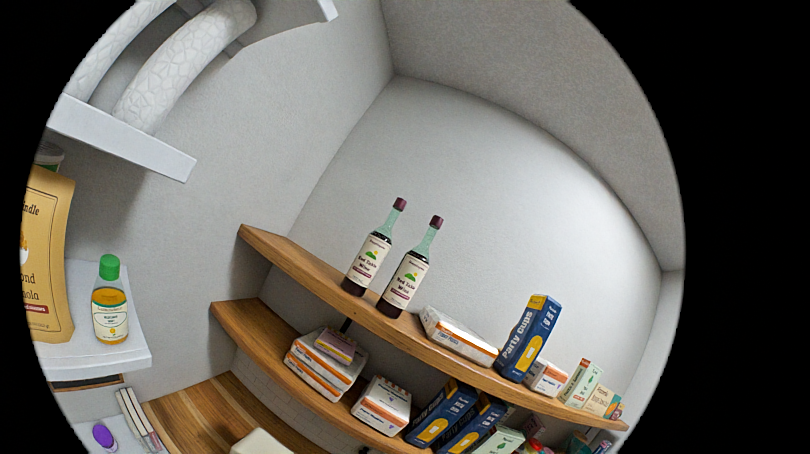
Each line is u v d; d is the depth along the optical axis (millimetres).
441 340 400
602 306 352
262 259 764
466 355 379
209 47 116
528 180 558
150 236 302
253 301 783
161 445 209
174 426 326
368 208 745
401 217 704
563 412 191
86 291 107
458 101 679
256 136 451
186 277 453
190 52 97
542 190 533
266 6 110
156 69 76
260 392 785
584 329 385
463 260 619
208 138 332
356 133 808
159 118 137
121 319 128
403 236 693
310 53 382
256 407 724
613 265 341
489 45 333
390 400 449
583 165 437
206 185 398
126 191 203
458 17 276
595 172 401
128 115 84
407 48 576
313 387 479
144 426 170
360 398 451
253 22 134
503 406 309
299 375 498
